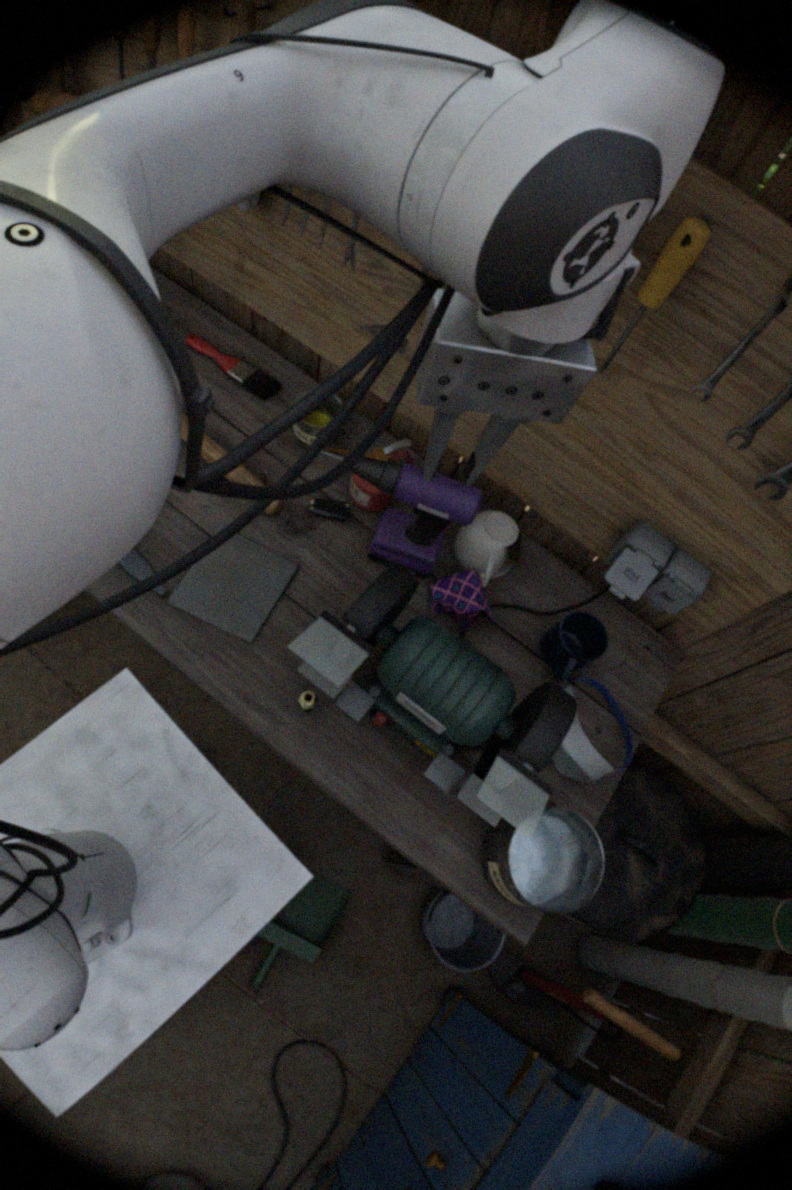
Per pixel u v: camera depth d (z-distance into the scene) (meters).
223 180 0.214
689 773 1.352
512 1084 0.923
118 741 0.783
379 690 0.841
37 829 0.715
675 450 0.750
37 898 0.415
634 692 0.993
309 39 0.193
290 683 0.876
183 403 1.040
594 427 0.804
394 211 0.228
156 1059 1.297
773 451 0.664
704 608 0.922
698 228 0.494
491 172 0.194
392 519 0.943
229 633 0.887
